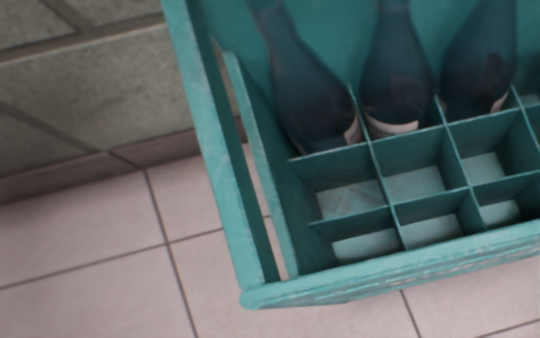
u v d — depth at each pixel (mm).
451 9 376
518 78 542
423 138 465
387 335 550
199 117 233
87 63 373
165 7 245
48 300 552
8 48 336
